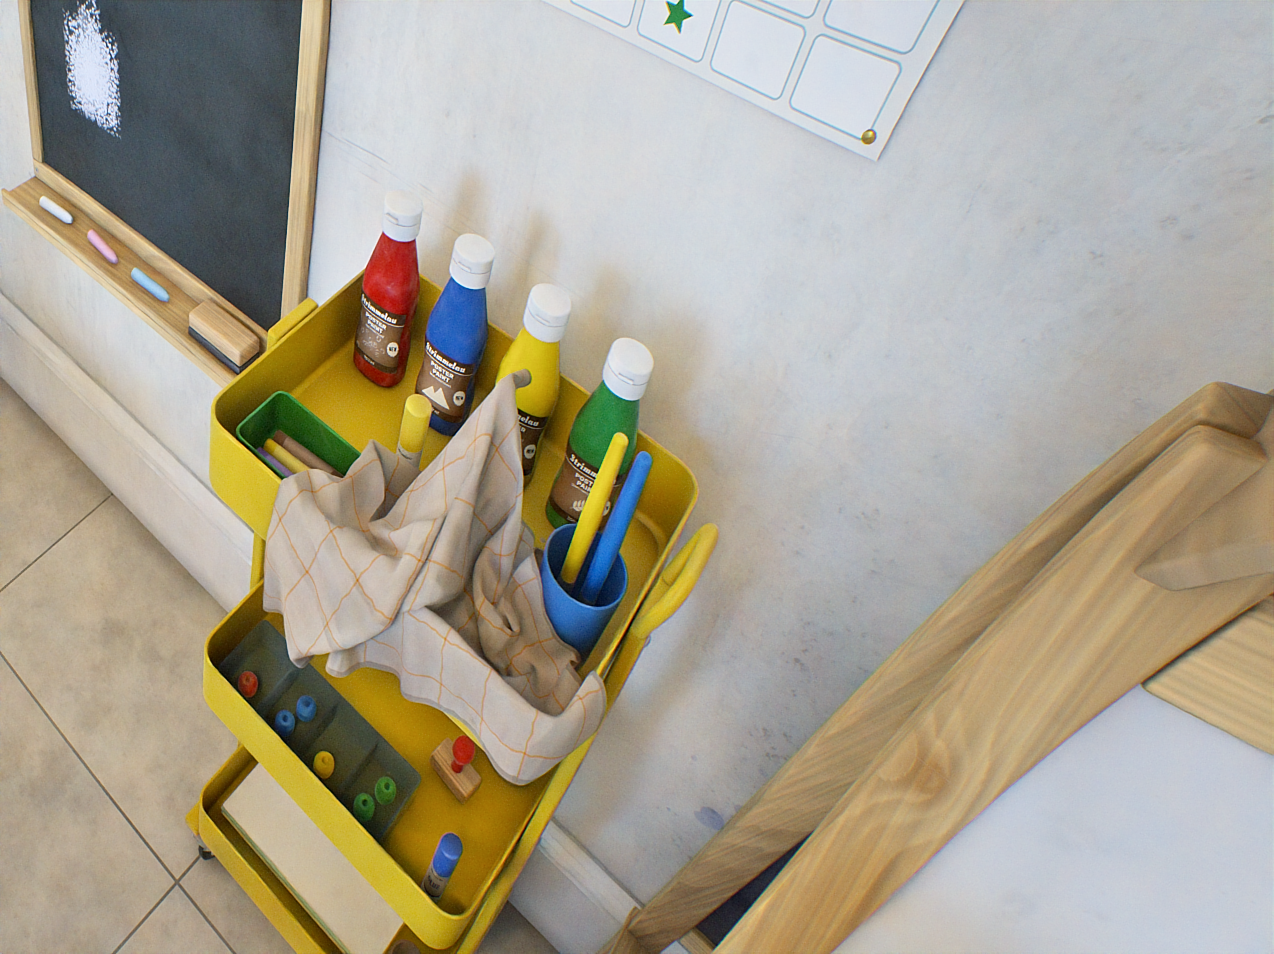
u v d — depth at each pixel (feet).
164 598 5.597
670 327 2.581
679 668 3.061
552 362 2.502
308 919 4.016
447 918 2.776
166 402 5.196
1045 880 1.203
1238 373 1.681
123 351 5.340
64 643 5.413
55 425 6.399
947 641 1.412
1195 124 1.592
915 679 1.503
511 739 2.096
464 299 2.633
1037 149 1.739
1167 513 1.004
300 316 2.926
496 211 2.928
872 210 2.005
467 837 3.171
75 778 4.893
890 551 2.287
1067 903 1.194
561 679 2.242
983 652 1.168
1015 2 1.680
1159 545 1.016
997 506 2.042
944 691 1.220
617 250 2.624
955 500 2.109
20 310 6.209
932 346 2.017
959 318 1.951
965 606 1.354
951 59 1.781
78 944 4.353
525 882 4.228
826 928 1.444
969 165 1.827
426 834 3.186
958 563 2.161
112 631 5.459
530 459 2.697
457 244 2.593
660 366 2.663
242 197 3.873
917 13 1.785
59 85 4.607
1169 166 1.630
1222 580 0.956
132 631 5.457
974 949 1.294
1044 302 1.825
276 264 3.886
